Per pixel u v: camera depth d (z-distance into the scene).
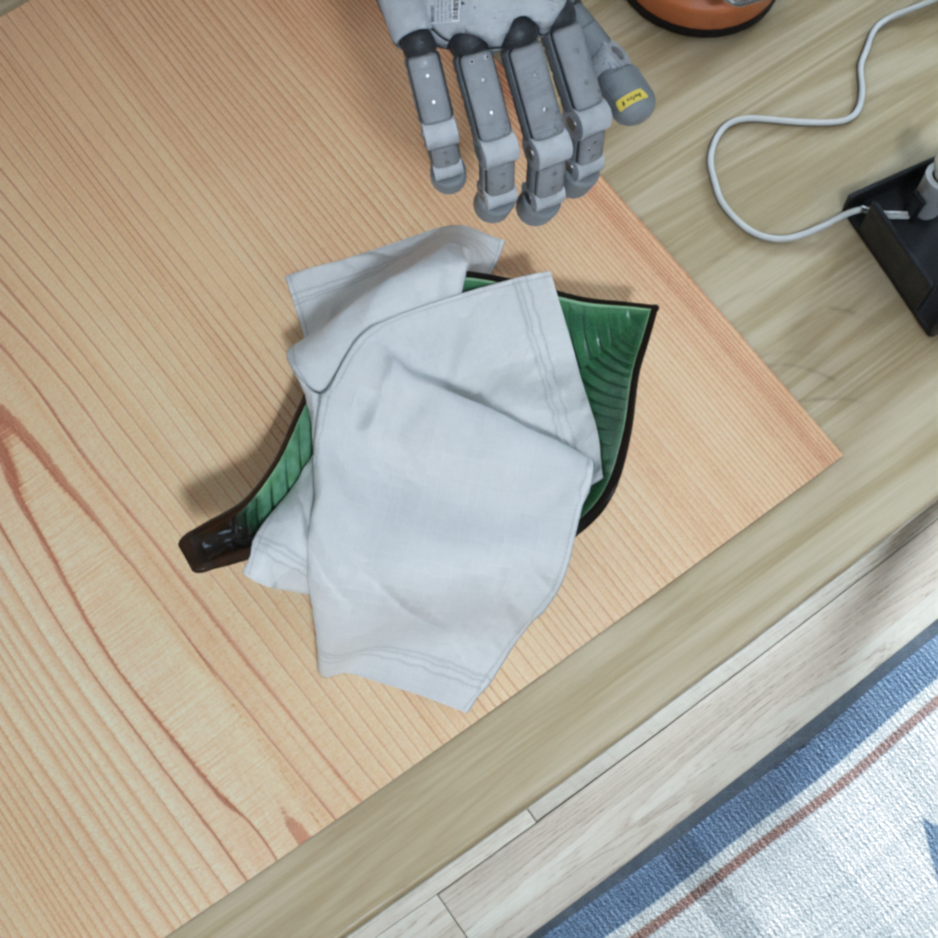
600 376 0.716
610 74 0.510
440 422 0.666
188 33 0.859
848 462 0.735
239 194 0.810
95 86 0.845
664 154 0.814
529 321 0.718
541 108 0.493
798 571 0.712
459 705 0.687
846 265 0.782
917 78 0.833
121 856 0.663
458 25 0.474
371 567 0.640
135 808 0.672
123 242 0.799
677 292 0.776
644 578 0.712
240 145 0.823
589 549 0.719
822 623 1.446
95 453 0.747
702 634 0.701
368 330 0.687
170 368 0.766
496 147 0.496
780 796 1.373
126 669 0.700
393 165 0.814
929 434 0.740
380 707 0.689
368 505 0.655
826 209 0.797
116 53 0.855
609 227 0.794
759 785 1.378
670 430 0.743
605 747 0.683
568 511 0.655
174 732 0.687
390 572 0.640
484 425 0.671
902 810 1.363
